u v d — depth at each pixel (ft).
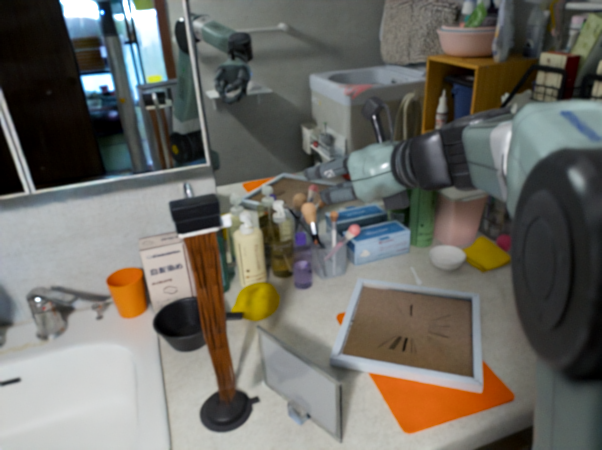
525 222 0.727
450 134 1.538
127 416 2.966
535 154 0.804
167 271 3.141
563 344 0.601
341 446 2.229
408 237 3.714
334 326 3.014
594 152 0.600
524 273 0.730
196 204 1.598
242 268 3.371
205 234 1.679
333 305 3.212
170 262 3.121
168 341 2.784
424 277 3.463
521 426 2.416
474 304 3.021
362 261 3.642
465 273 3.485
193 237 1.667
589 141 0.744
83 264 3.200
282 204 3.309
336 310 3.161
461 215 3.673
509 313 3.048
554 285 0.616
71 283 3.227
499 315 3.035
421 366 2.597
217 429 2.329
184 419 2.413
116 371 2.995
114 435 2.883
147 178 3.106
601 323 0.528
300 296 3.323
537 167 0.695
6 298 3.114
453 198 3.560
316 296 3.314
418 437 2.253
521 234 0.745
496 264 3.526
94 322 3.121
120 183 3.058
